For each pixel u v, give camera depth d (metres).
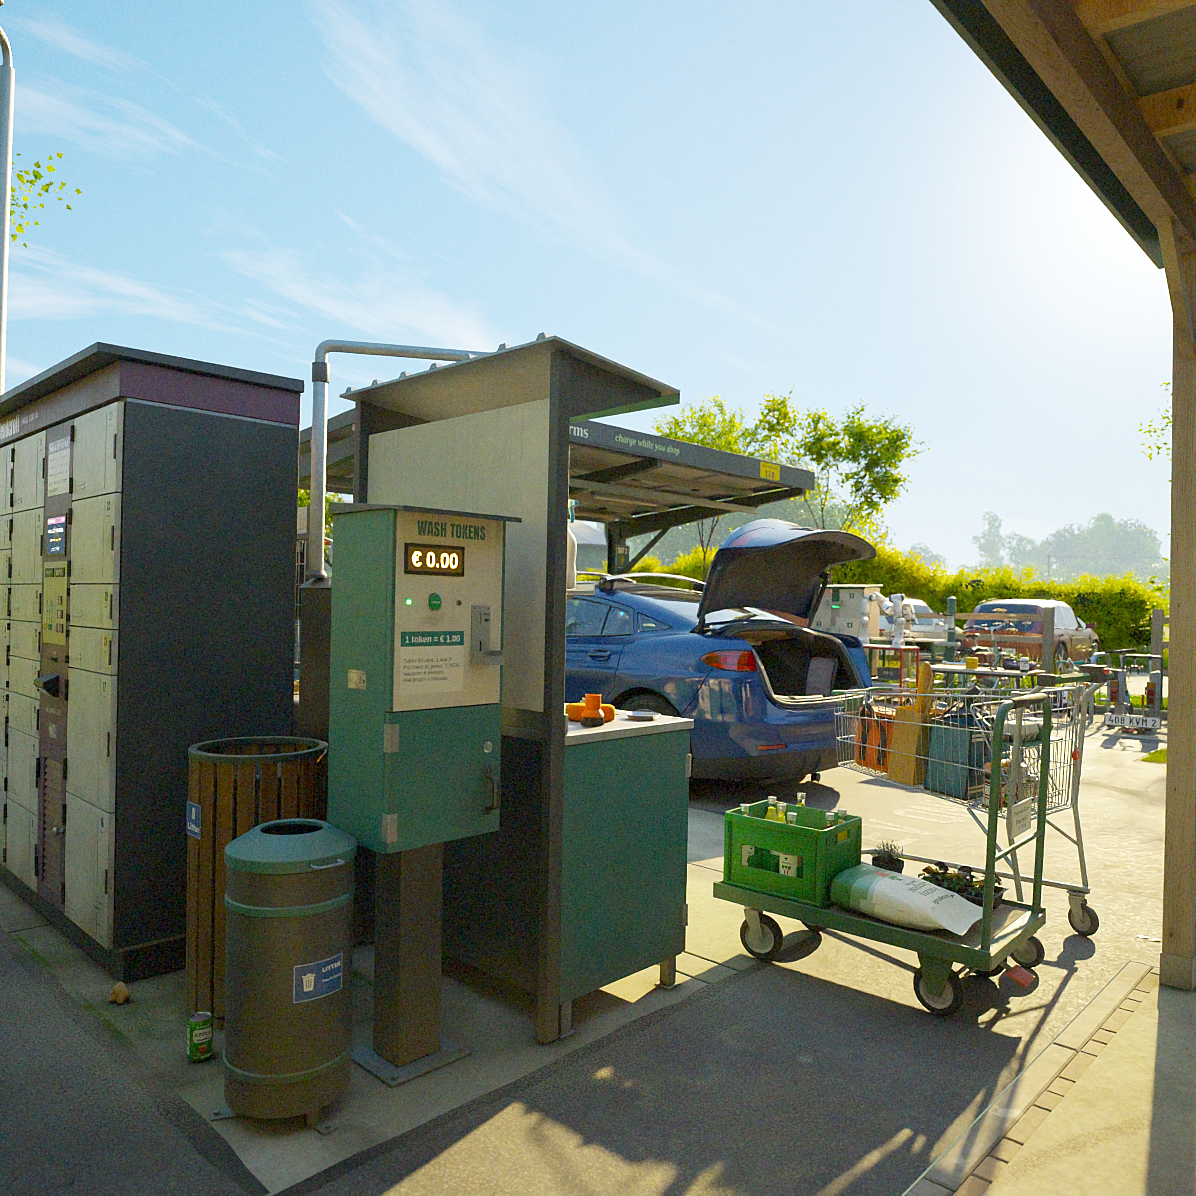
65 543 3.224
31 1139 2.067
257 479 3.215
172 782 3.012
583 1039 2.628
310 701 3.755
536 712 2.706
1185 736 3.038
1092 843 4.965
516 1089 2.345
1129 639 21.873
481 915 2.867
